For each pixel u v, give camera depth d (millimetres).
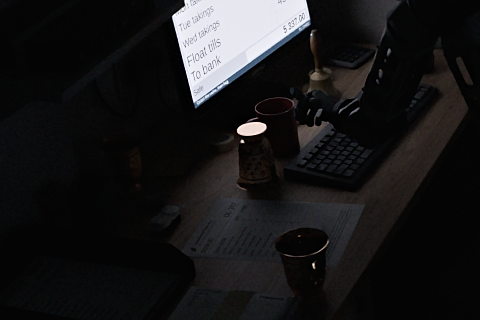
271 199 2407
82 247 2289
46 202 2427
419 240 3198
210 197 2447
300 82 2870
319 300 2068
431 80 2786
